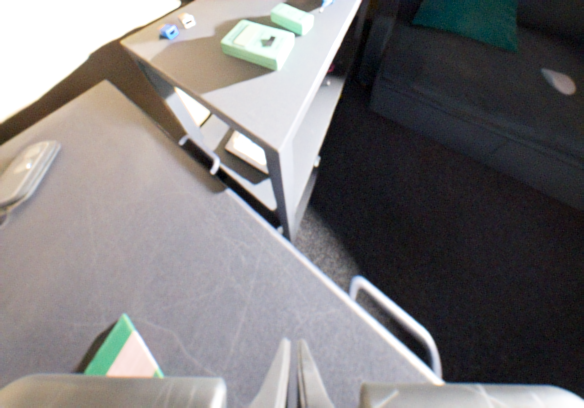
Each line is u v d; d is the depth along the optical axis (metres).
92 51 0.332
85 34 0.318
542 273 0.644
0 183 0.188
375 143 0.958
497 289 0.619
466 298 0.605
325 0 0.420
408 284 0.626
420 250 0.683
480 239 0.704
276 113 0.238
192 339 0.130
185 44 0.336
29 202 0.185
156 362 0.124
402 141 0.965
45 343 0.129
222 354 0.126
